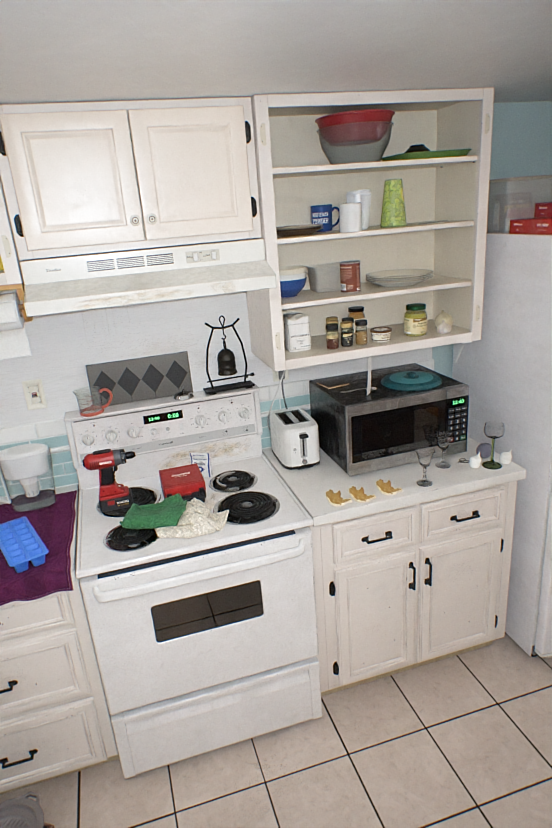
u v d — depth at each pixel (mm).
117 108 1669
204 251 1828
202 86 1575
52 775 1956
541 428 2105
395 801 1899
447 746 2074
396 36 1242
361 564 2062
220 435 2320
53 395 2162
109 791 2010
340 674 2200
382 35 1226
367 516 2014
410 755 2052
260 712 2087
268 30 1128
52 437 2200
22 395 2130
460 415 2195
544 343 2019
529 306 2059
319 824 1848
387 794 1924
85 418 2112
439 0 1035
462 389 2162
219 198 1808
